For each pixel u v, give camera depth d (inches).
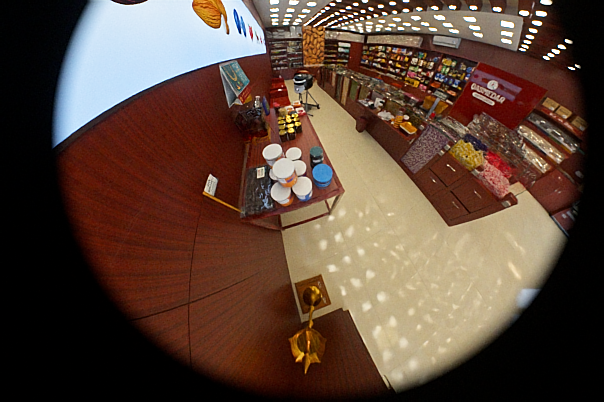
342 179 63.22
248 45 50.54
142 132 5.62
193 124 13.23
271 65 205.40
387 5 70.60
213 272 7.81
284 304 16.62
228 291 7.82
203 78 16.19
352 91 107.80
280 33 173.30
